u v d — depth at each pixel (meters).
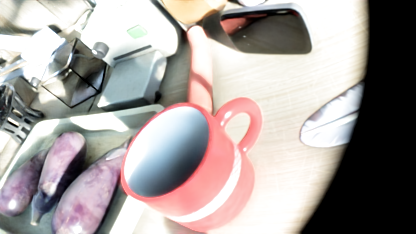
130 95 0.382
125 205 0.244
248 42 0.262
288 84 0.203
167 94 0.363
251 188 0.168
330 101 0.146
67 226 0.263
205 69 0.296
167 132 0.225
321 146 0.132
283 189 0.143
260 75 0.243
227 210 0.160
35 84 0.713
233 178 0.159
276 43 0.225
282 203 0.135
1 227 0.395
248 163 0.178
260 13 0.223
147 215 0.248
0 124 0.572
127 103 0.387
